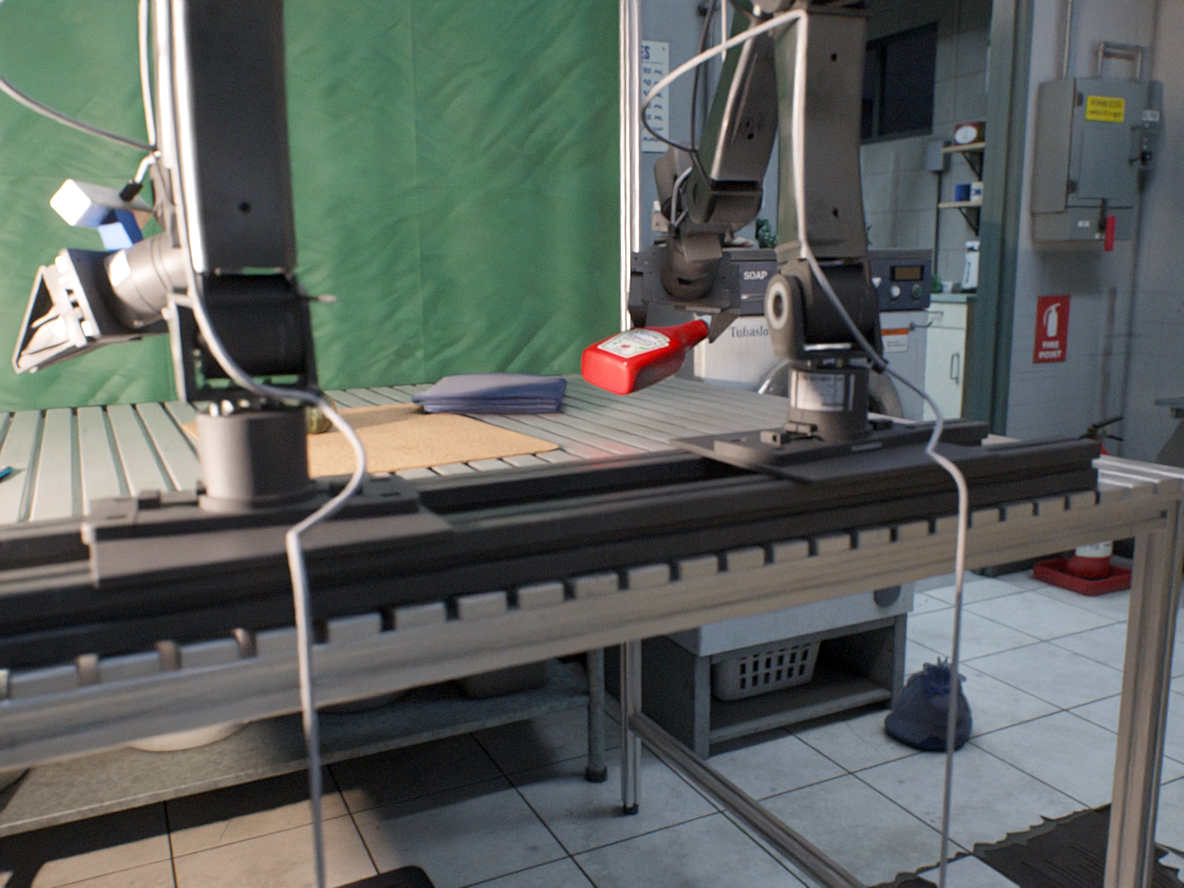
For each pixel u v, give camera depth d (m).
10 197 1.365
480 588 0.609
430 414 1.316
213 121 0.566
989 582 3.354
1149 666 0.949
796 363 2.048
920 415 2.269
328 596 0.566
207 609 0.537
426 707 2.020
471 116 1.652
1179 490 0.906
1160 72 3.340
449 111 1.638
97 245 1.428
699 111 2.631
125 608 0.524
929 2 5.391
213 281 0.587
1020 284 3.250
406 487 0.641
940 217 5.454
